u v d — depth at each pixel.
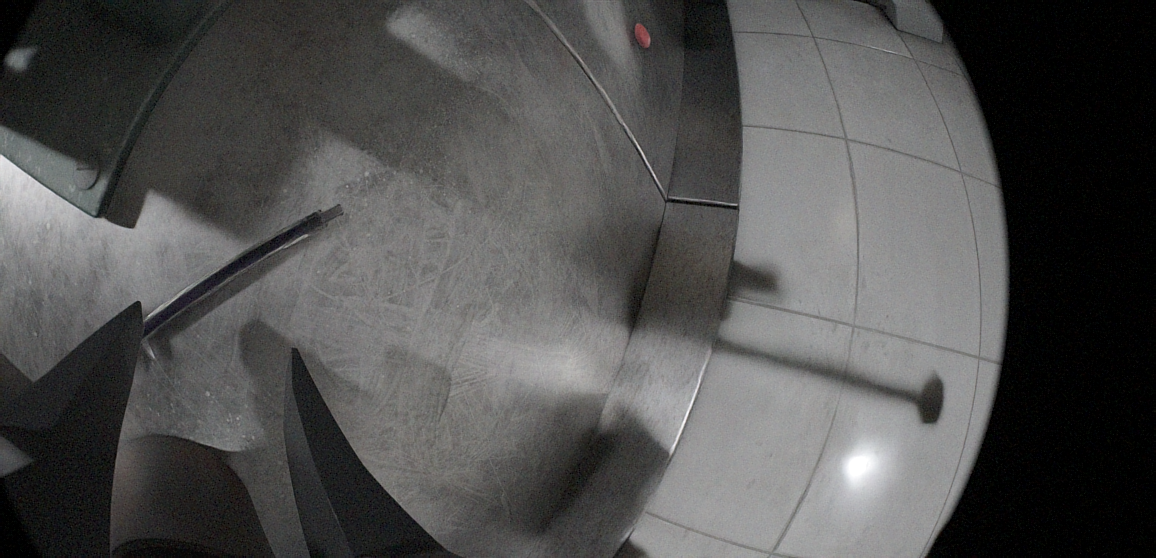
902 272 0.129
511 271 0.189
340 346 0.131
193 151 0.081
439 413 0.171
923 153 0.101
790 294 0.222
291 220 0.111
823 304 0.195
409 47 0.127
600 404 0.295
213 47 0.074
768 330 0.229
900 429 0.091
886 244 0.149
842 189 0.196
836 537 0.097
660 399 0.267
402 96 0.130
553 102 0.192
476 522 0.209
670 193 0.326
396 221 0.140
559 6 0.184
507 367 0.199
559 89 0.194
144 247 0.074
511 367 0.202
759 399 0.215
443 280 0.160
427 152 0.144
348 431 0.137
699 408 0.250
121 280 0.068
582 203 0.224
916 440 0.070
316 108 0.109
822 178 0.215
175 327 0.085
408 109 0.134
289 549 0.117
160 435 0.079
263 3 0.081
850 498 0.107
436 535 0.184
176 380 0.086
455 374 0.174
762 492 0.177
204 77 0.076
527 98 0.177
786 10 0.252
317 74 0.105
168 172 0.076
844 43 0.179
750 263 0.259
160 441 0.075
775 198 0.253
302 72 0.101
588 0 0.204
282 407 0.116
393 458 0.155
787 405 0.194
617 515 0.245
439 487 0.179
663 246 0.315
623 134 0.252
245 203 0.099
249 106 0.092
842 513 0.106
